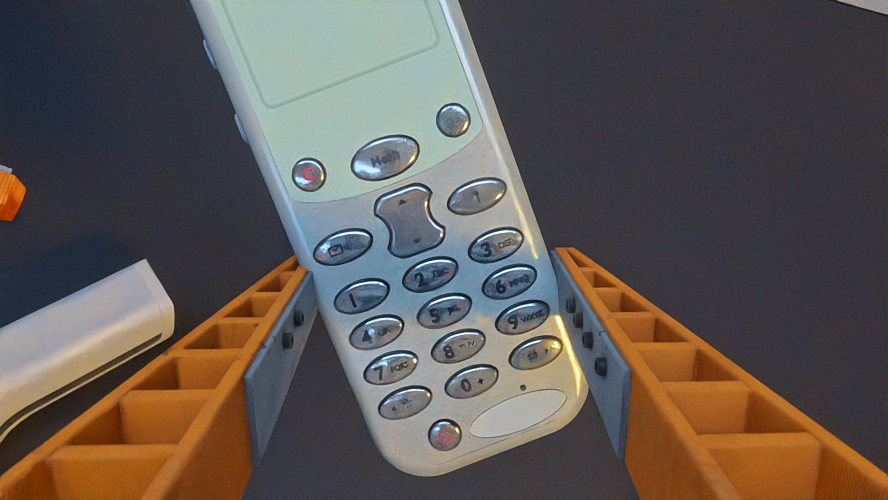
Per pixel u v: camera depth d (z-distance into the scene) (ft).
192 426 0.250
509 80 2.022
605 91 2.025
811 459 0.239
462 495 1.383
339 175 0.436
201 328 0.344
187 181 1.750
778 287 1.699
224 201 1.724
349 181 0.437
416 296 0.450
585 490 1.404
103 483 0.235
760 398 0.272
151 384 0.294
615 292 0.397
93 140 1.799
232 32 0.419
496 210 0.445
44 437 1.388
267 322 0.351
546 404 0.467
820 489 0.240
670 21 2.215
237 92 0.425
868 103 2.073
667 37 2.172
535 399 0.466
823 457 0.238
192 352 0.316
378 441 0.465
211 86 1.929
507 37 2.122
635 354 0.310
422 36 0.427
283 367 0.357
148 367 0.299
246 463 0.298
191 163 1.781
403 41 0.426
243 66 0.423
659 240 1.751
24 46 1.963
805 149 1.954
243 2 0.417
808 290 1.700
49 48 1.965
